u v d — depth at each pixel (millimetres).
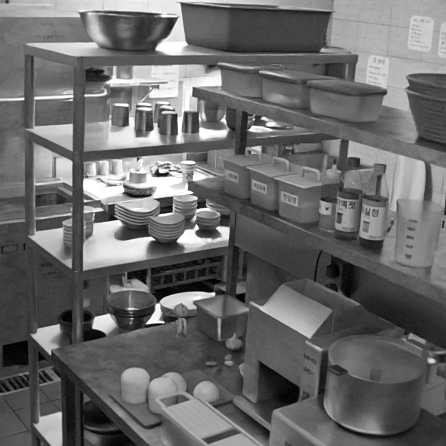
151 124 2900
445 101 1824
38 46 2665
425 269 1995
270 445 1921
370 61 5471
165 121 2830
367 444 1772
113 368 2514
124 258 2762
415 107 1922
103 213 4283
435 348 2715
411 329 2219
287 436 1860
